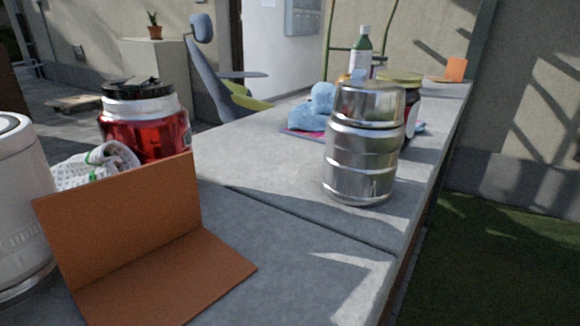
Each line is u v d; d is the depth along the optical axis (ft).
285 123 2.111
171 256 0.880
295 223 1.065
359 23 6.577
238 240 0.973
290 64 14.130
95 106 11.903
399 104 1.028
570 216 5.749
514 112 5.656
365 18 6.472
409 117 1.514
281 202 1.186
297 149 1.686
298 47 14.325
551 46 5.045
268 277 0.837
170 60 9.266
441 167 4.901
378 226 1.066
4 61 7.273
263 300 0.767
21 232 0.663
